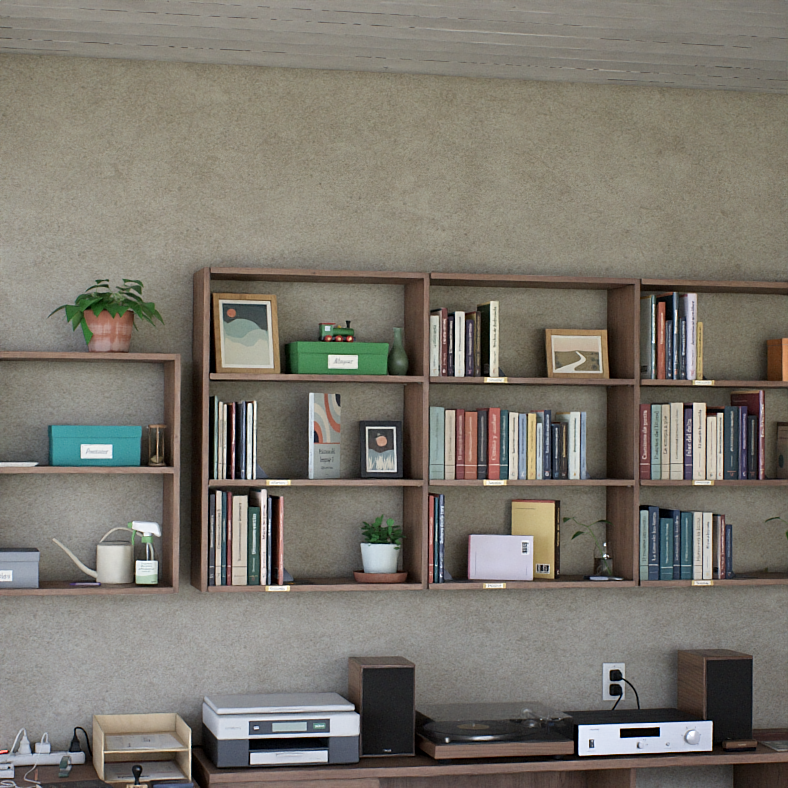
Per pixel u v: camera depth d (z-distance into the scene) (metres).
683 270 6.185
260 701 5.600
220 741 5.407
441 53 5.668
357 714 5.500
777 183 6.269
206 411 5.558
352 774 5.437
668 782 6.142
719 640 6.192
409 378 5.691
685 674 5.990
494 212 6.038
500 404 6.032
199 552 5.595
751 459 5.968
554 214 6.085
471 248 6.018
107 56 5.743
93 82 5.748
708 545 5.926
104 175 5.751
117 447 5.503
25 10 5.110
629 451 5.905
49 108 5.716
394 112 5.967
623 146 6.144
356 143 5.937
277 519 5.647
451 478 5.737
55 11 5.121
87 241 5.735
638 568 5.864
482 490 6.013
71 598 5.705
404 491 5.929
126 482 5.750
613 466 6.045
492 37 5.426
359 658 5.770
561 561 6.070
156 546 5.768
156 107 5.792
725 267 6.220
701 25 5.245
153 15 5.163
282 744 5.529
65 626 5.700
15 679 5.662
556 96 6.094
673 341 5.916
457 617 5.986
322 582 5.703
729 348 6.218
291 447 5.871
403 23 5.250
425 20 5.209
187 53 5.688
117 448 5.503
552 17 5.160
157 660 5.763
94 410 5.732
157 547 5.769
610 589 6.107
